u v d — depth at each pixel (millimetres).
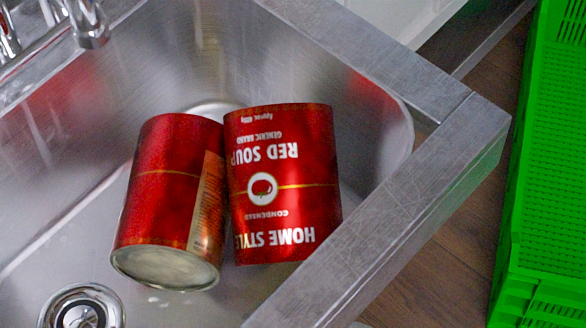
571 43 1721
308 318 552
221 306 704
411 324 1460
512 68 1718
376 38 662
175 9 712
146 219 656
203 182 676
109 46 683
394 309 1474
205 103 798
